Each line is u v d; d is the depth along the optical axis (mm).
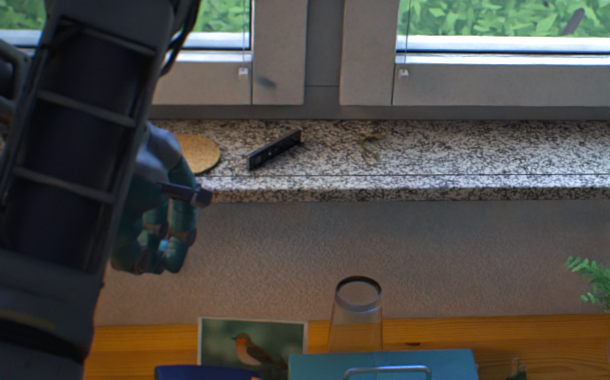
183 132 2029
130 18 1100
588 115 2165
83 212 1035
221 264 2049
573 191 2032
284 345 1993
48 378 951
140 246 1679
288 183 1959
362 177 1989
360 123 2097
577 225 2113
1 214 993
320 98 2070
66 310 975
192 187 1697
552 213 2092
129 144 1074
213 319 1970
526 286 2168
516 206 2073
